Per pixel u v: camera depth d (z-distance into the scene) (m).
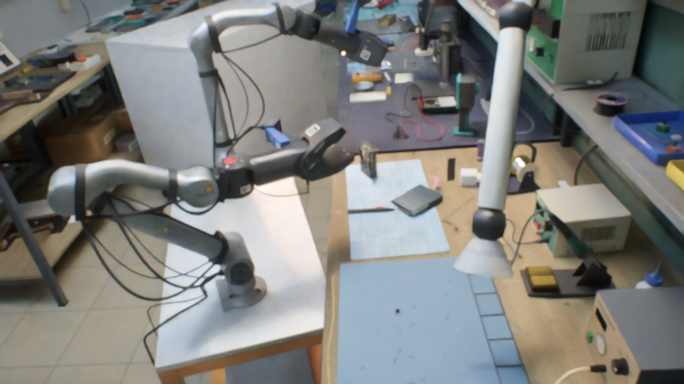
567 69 1.031
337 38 1.342
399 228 1.155
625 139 0.811
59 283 2.281
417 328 0.889
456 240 1.101
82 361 1.864
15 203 1.877
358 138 1.596
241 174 0.937
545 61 1.086
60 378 1.802
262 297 1.085
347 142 1.578
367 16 3.100
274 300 1.078
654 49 0.993
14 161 3.157
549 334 0.854
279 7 1.260
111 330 1.992
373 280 1.009
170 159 2.597
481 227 0.742
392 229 1.154
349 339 0.882
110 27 3.343
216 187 0.927
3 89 2.224
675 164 0.700
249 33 2.376
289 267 1.169
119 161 0.862
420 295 0.960
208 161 2.438
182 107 2.331
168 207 2.780
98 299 2.162
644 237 1.050
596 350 0.785
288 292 1.096
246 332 1.005
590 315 0.881
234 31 2.286
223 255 0.998
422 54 1.800
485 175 0.757
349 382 0.804
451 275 1.001
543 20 1.034
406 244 1.101
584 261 0.910
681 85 0.912
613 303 0.746
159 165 2.679
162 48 2.195
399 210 1.218
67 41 3.088
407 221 1.176
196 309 1.075
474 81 1.438
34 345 1.955
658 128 0.805
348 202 1.270
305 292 1.091
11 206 1.861
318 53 2.925
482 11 1.678
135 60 2.334
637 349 0.671
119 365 1.832
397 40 2.557
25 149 3.126
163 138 2.535
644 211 1.072
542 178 1.290
